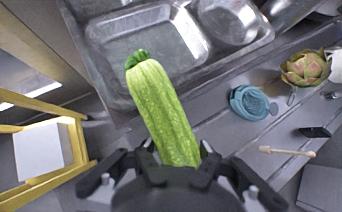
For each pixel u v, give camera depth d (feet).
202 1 0.905
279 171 1.015
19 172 2.044
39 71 2.071
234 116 1.060
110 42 0.787
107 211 0.244
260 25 0.909
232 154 0.977
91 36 0.695
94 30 0.705
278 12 0.891
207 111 1.026
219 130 1.009
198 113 1.008
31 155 2.131
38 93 2.558
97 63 0.642
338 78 1.281
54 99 2.970
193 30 0.812
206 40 0.791
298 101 1.229
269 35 0.902
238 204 0.231
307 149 1.124
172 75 0.759
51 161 2.168
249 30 0.966
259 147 1.033
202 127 0.988
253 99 1.085
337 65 1.236
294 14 0.848
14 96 1.391
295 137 1.128
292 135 1.127
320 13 1.107
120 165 0.402
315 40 1.508
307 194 3.725
